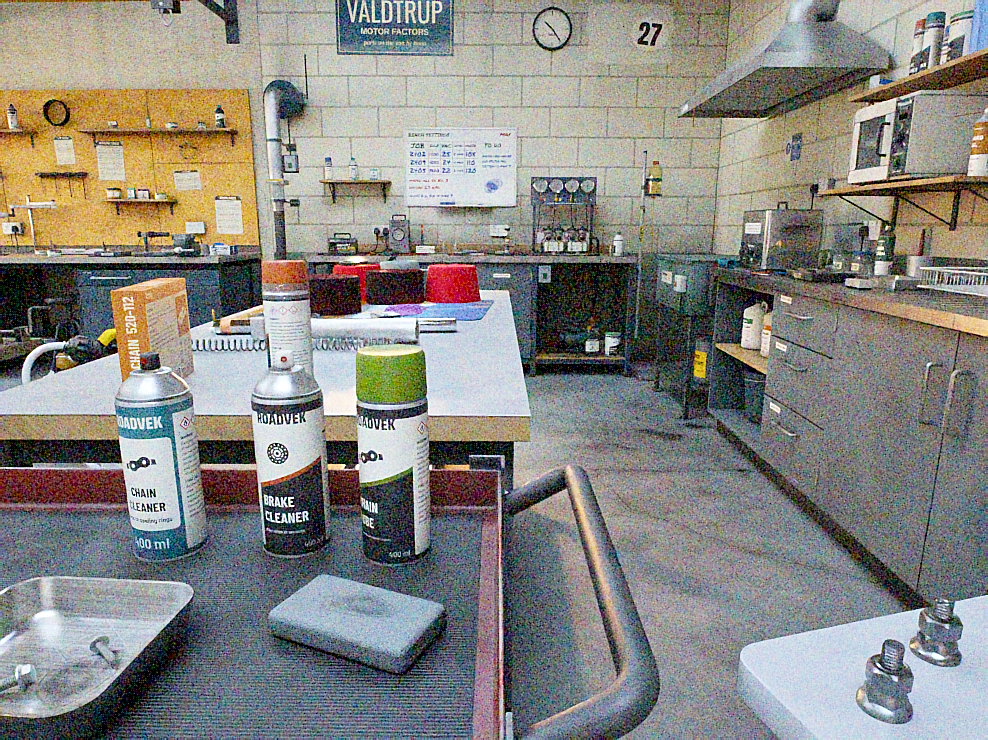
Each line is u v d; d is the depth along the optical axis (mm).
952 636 396
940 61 2434
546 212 5375
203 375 1118
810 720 355
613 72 5129
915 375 1846
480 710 428
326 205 5364
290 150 4858
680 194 5340
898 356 1925
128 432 585
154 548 609
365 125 5222
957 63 2178
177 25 5052
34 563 608
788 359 2661
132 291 896
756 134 4509
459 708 427
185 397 605
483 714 425
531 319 4944
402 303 2101
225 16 4870
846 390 2214
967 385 1639
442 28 5051
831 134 3489
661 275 4372
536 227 5403
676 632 1860
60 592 520
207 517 708
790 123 3980
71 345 2332
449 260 4814
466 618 526
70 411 898
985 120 2117
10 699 429
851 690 378
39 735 378
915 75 2400
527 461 3222
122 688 416
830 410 2321
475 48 5090
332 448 946
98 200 5320
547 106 5191
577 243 4955
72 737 385
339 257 4810
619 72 5129
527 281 4879
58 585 520
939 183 2164
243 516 710
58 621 515
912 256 2524
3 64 5116
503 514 706
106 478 731
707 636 1842
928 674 391
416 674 460
